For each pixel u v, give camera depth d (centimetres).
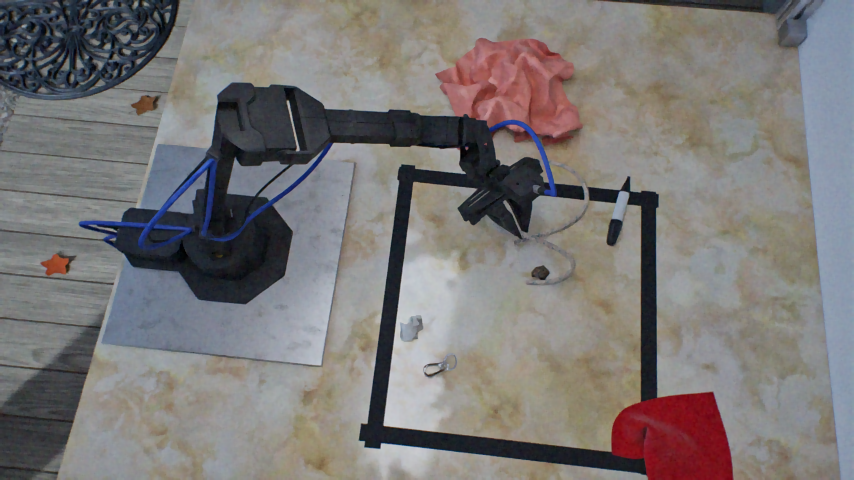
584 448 97.7
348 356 102.8
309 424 99.3
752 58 120.7
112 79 208.9
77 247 190.6
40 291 186.2
